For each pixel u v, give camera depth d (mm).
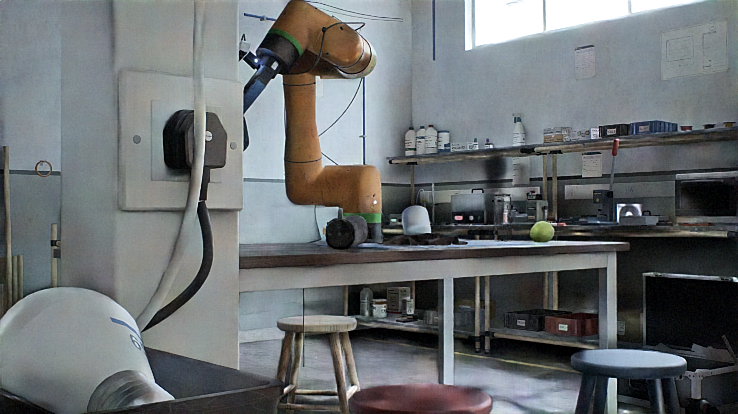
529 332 4870
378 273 1966
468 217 5442
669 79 4997
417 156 6183
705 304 3836
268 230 5769
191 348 540
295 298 5912
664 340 4019
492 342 5581
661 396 2061
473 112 6183
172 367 370
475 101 6168
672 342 3982
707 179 4231
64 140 568
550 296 5650
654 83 5072
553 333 4810
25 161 4699
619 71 5256
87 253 537
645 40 5119
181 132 506
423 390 1796
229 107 551
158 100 517
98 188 524
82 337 314
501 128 5980
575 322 4676
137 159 508
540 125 5720
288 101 2620
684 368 2108
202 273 514
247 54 2090
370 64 2461
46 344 312
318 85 6066
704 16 4831
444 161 6307
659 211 5044
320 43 2136
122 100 504
